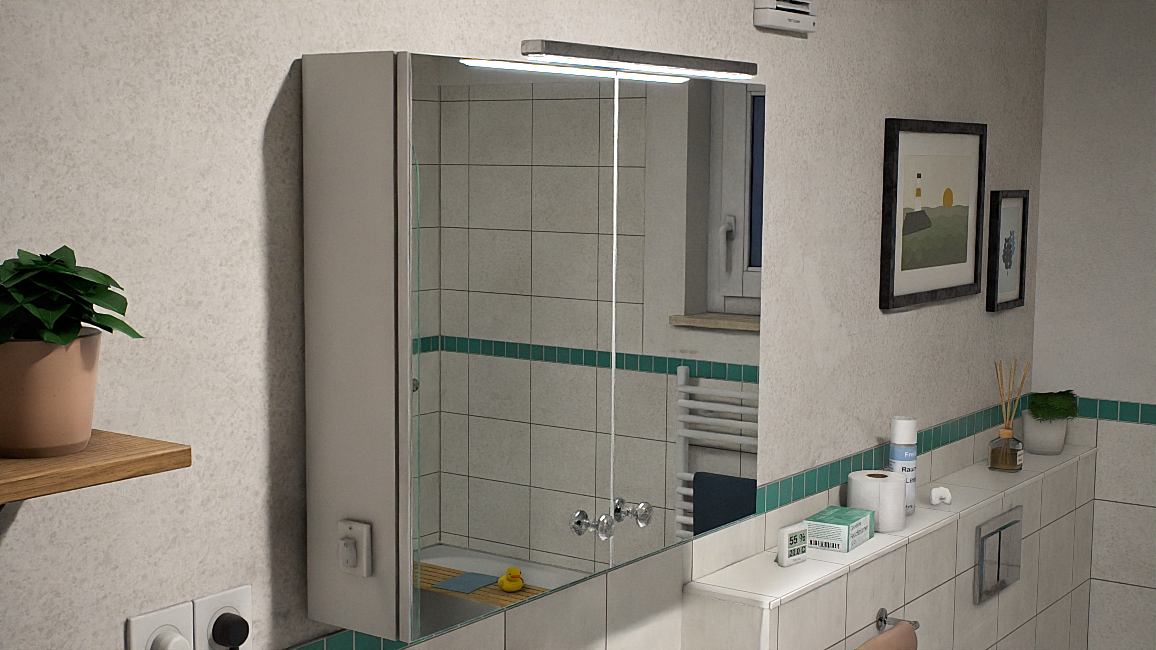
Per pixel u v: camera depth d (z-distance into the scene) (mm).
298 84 1765
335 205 1742
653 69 1954
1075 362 3811
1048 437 3661
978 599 3162
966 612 3147
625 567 2387
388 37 1881
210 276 1679
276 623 1797
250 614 1751
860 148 2979
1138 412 3724
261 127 1724
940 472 3407
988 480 3382
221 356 1700
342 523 1761
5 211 1468
